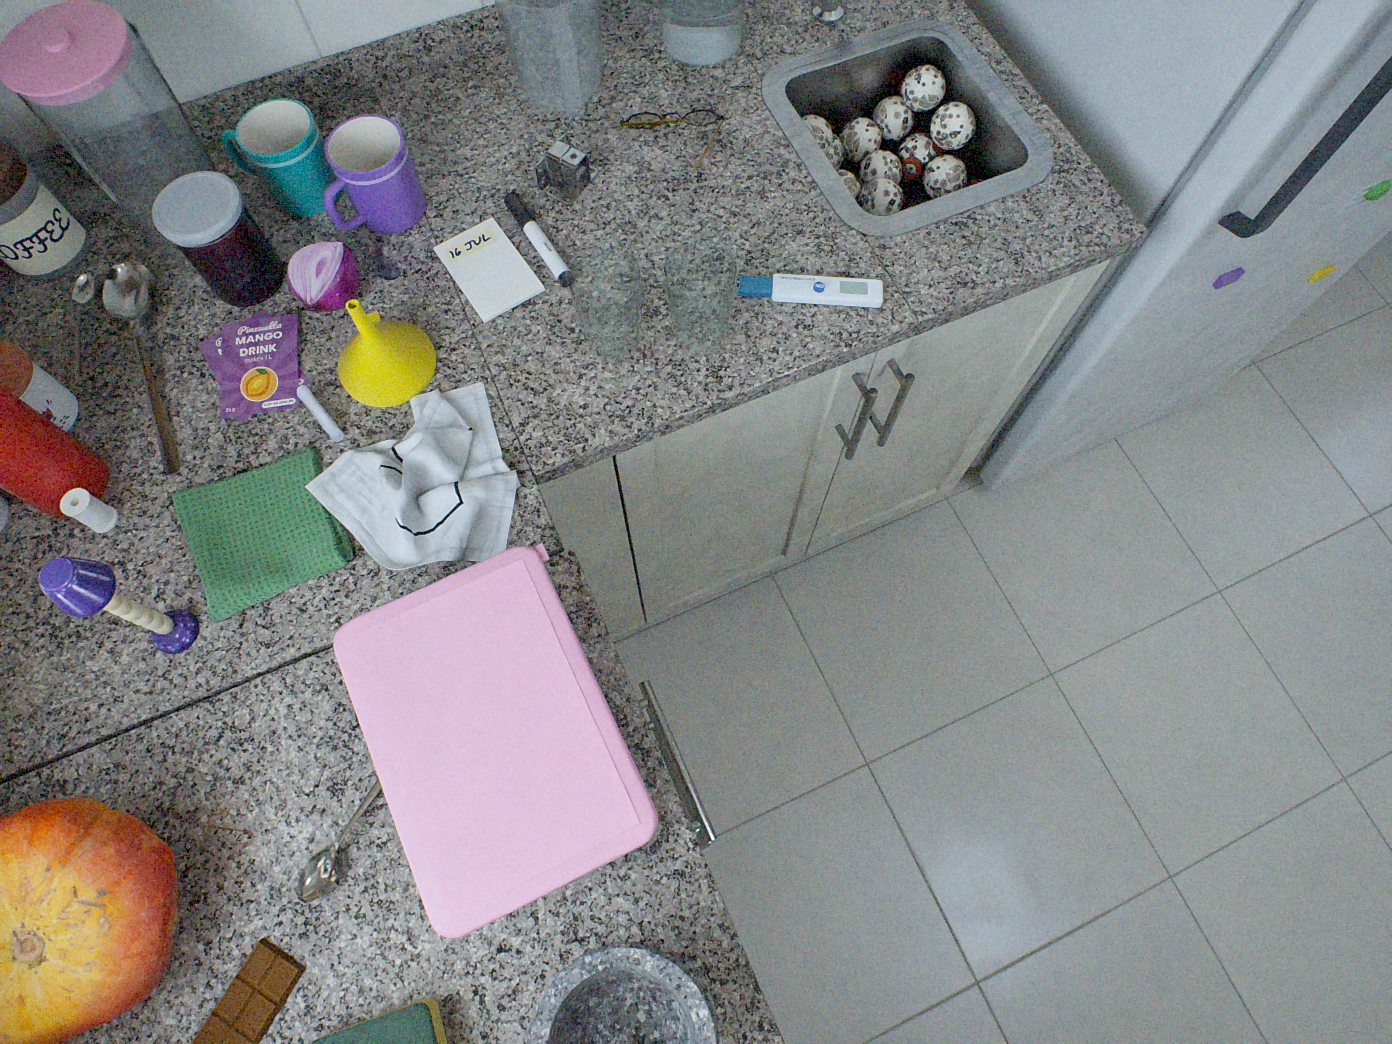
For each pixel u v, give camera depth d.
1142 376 1.460
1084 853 1.535
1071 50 1.076
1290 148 0.918
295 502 0.839
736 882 1.517
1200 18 0.892
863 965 1.469
